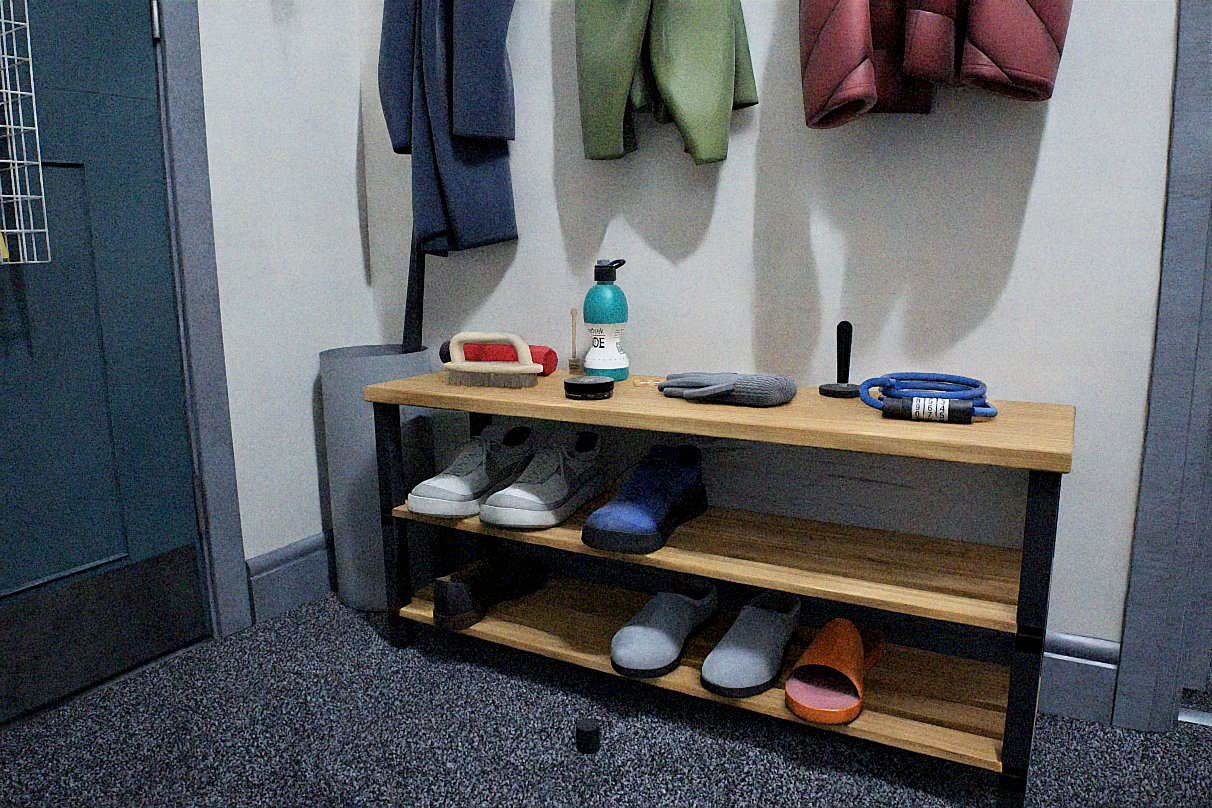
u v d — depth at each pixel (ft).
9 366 3.719
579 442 4.782
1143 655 3.607
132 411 4.259
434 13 4.516
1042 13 3.057
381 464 4.471
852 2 3.255
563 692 4.178
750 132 4.176
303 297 5.147
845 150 3.961
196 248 4.432
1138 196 3.391
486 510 4.042
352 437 4.924
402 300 5.515
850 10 3.260
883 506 4.153
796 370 4.263
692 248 4.436
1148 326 3.452
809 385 4.242
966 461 2.958
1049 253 3.598
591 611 4.529
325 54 5.124
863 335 4.065
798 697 3.454
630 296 4.668
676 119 4.030
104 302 4.085
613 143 4.209
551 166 4.782
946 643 4.051
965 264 3.779
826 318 4.142
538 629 4.321
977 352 3.816
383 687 4.241
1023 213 3.623
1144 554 3.545
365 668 4.439
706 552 3.832
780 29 4.014
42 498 3.892
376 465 4.949
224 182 4.600
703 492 4.325
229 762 3.587
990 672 3.770
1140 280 3.439
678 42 4.004
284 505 5.144
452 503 4.208
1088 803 3.202
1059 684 3.813
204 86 4.437
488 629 4.327
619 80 4.052
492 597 4.538
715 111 3.996
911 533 4.105
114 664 4.256
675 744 3.714
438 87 4.626
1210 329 3.308
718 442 4.547
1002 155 3.626
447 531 5.588
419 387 4.324
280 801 3.335
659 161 4.447
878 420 3.333
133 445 4.278
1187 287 3.308
